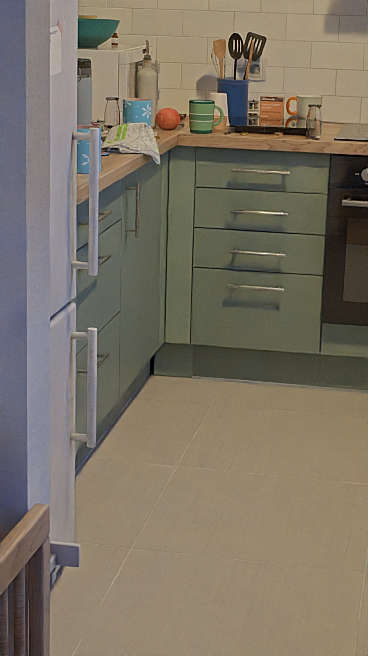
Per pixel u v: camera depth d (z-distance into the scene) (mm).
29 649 1708
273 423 4307
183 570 3216
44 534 1664
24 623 1627
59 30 2763
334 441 4154
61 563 1732
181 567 3233
